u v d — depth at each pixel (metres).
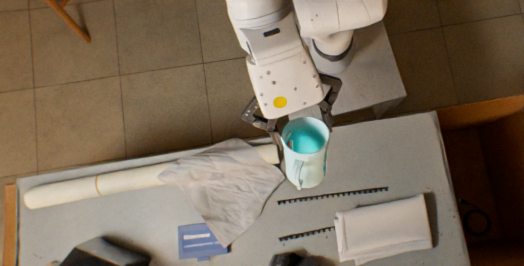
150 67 2.046
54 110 2.007
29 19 2.086
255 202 1.062
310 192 1.079
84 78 2.035
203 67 2.047
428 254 1.053
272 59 0.509
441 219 1.068
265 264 1.048
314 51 1.246
